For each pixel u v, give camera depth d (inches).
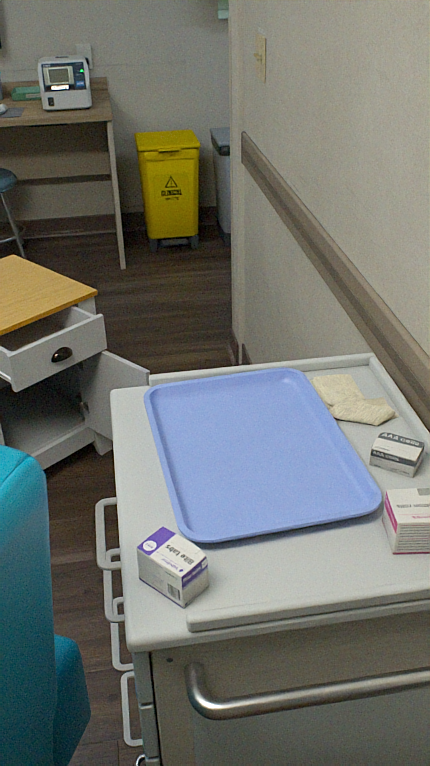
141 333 122.94
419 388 44.53
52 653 32.81
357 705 35.21
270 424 42.34
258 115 84.87
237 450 40.32
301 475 38.37
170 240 151.16
